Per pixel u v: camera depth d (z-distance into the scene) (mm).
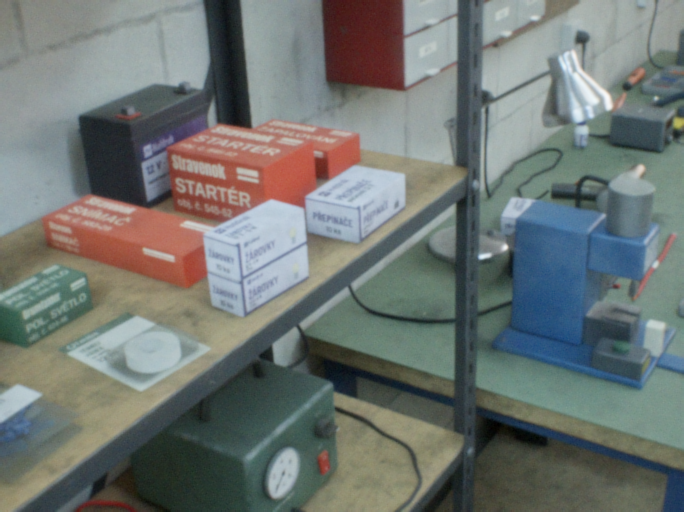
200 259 983
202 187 1117
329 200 1053
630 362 1518
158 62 1295
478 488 2358
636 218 1486
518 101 2414
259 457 1178
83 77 1188
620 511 2256
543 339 1654
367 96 1781
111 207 1084
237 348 870
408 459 1398
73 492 725
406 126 1936
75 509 1342
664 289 1822
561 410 1488
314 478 1310
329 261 1017
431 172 1237
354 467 1387
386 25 1537
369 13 1546
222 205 1110
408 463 1389
